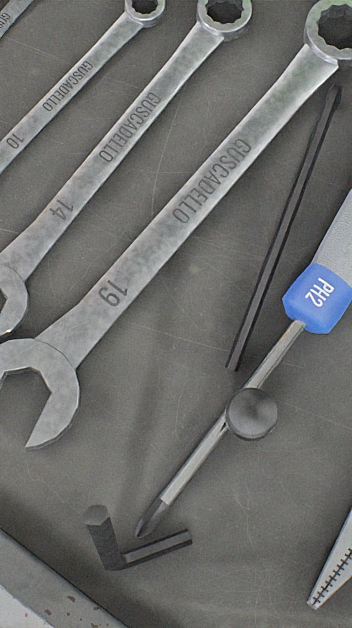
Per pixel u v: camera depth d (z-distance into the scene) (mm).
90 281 526
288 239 533
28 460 501
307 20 556
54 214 531
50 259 530
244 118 547
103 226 535
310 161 520
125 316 521
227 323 520
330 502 495
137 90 556
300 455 502
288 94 549
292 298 506
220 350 516
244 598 482
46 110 549
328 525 492
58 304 523
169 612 480
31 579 486
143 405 509
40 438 497
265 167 544
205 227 535
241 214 537
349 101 555
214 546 489
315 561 487
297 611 481
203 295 524
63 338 511
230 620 479
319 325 504
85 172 538
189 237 533
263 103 548
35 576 487
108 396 510
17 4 567
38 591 485
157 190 540
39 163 544
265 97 550
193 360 515
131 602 482
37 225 530
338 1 559
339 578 474
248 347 517
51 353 508
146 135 549
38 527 492
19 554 490
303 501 495
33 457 501
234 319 521
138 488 497
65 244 532
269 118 545
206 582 484
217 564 487
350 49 551
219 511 494
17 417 507
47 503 495
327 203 539
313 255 531
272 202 539
